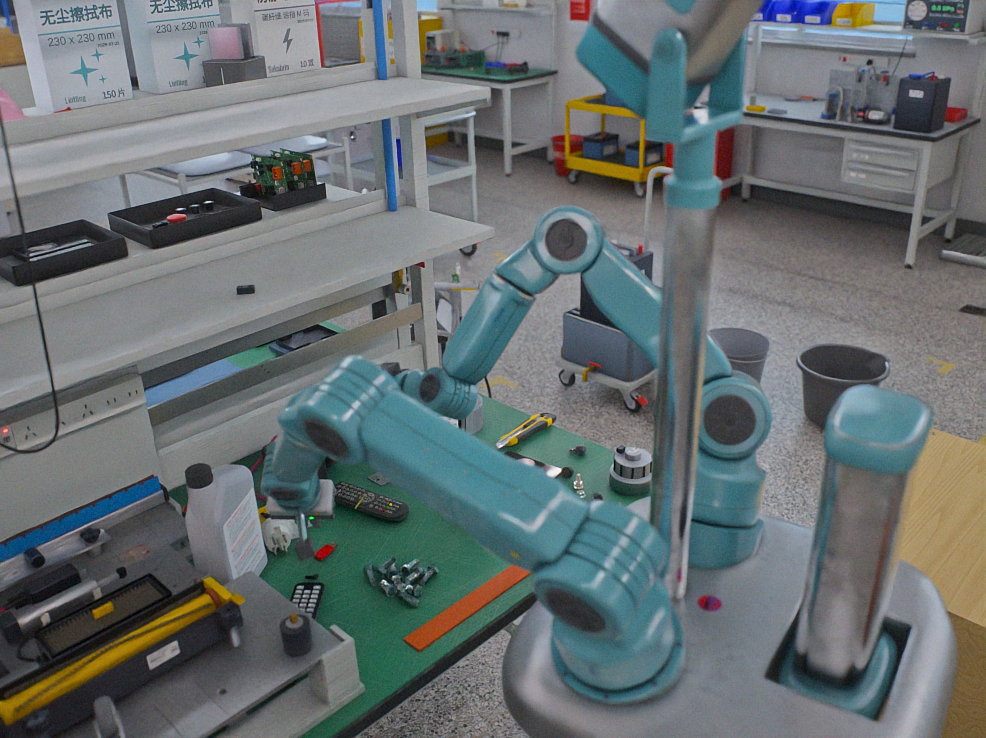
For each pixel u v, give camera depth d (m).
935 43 5.194
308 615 1.437
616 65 0.882
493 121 7.894
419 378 1.331
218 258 1.731
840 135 5.066
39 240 1.825
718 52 0.868
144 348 1.373
